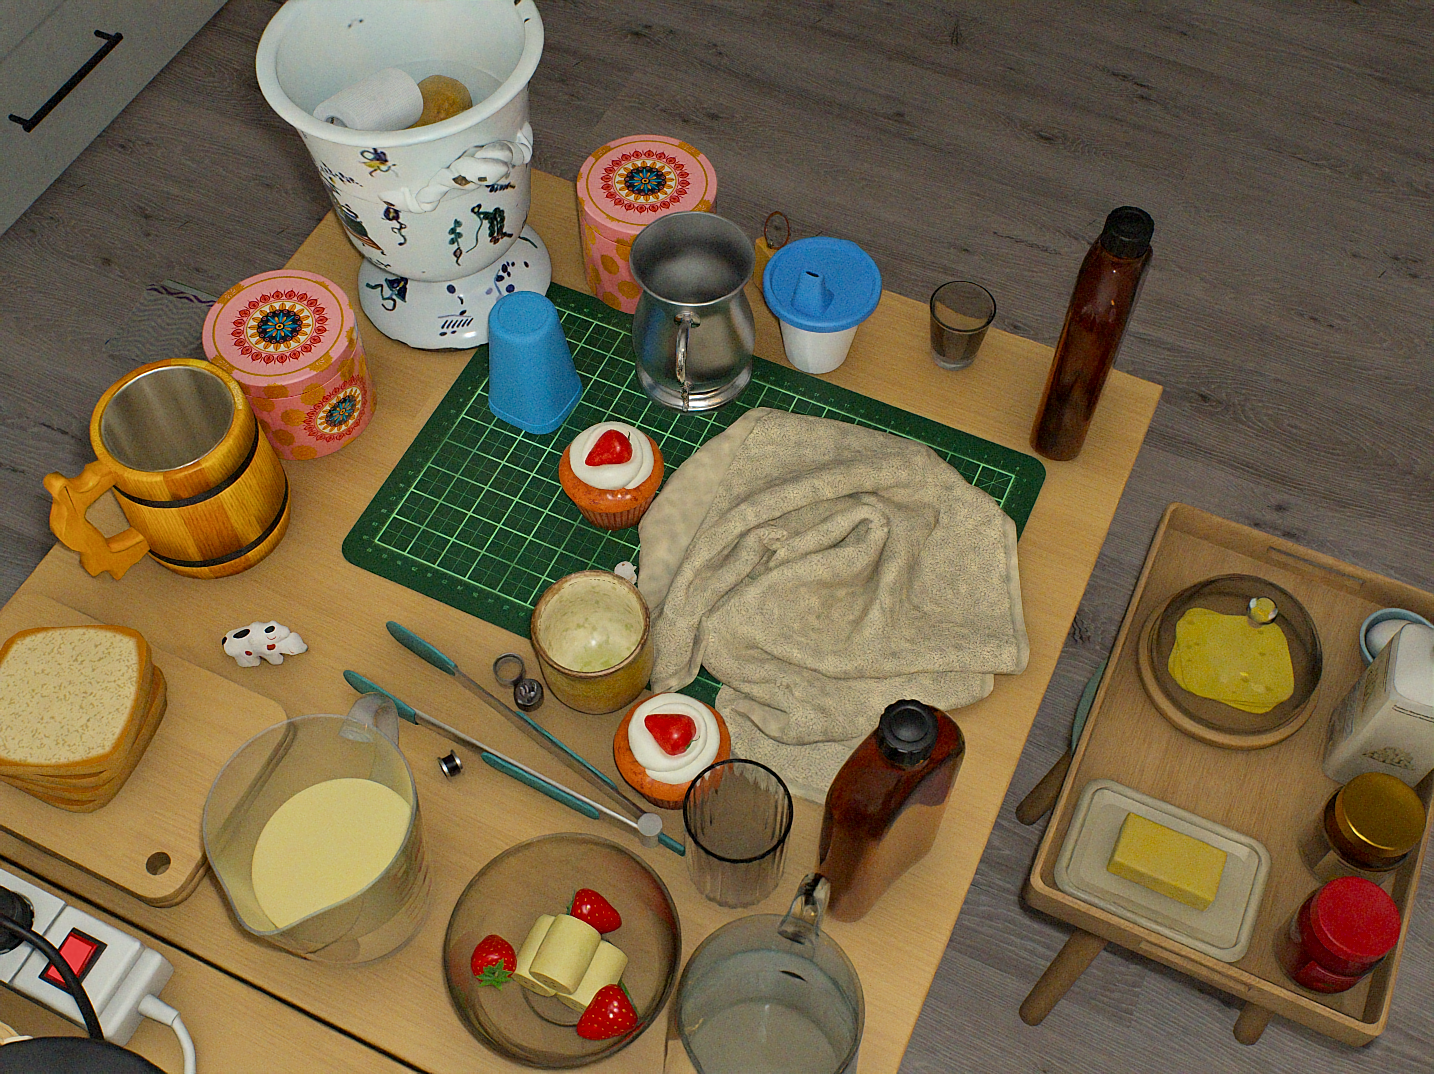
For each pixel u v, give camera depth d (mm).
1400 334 2175
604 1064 915
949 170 2351
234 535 1060
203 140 2392
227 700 1021
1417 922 1720
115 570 1056
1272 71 2467
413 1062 917
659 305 1089
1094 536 1116
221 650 1067
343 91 1074
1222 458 2061
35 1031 927
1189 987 1682
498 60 1124
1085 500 1133
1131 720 1353
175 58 2493
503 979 904
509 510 1126
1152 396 1184
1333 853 1226
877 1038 923
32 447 2078
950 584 1084
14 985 902
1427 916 1724
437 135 997
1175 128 2399
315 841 928
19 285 2233
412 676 1055
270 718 1014
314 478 1145
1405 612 1370
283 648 1042
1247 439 2078
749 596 1024
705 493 1102
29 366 2153
